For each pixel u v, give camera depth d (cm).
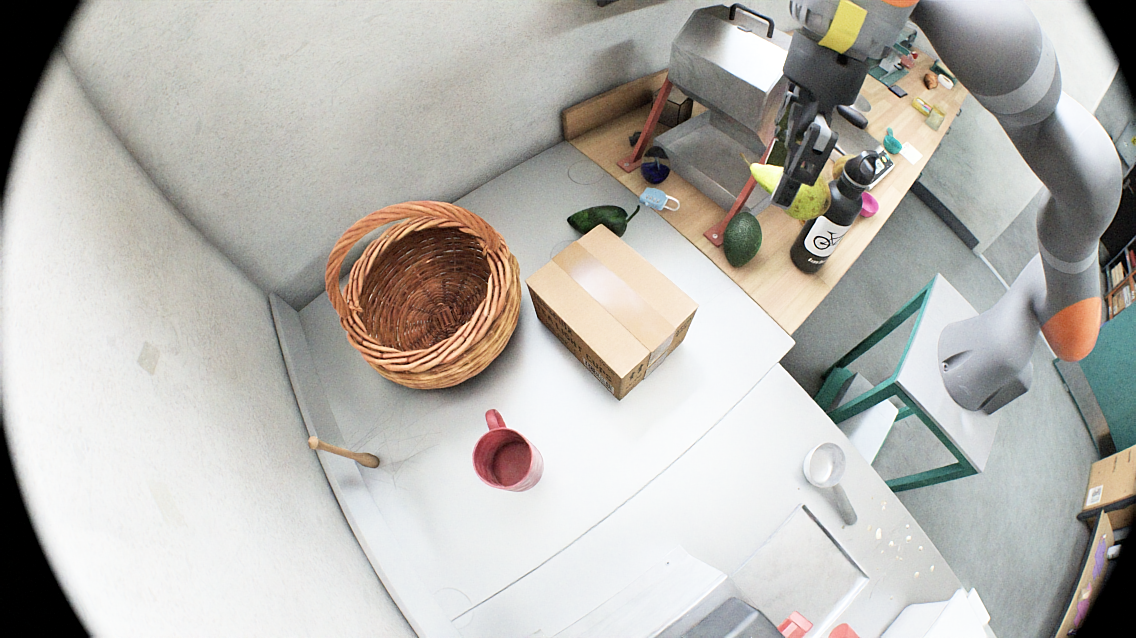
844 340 156.9
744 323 66.0
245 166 45.5
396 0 43.8
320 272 71.1
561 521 52.9
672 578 43.3
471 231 60.9
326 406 60.4
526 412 60.9
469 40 57.4
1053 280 32.5
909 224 187.2
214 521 22.0
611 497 54.3
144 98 24.8
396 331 66.9
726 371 62.3
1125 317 66.7
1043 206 29.8
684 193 80.3
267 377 48.6
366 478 56.1
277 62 38.4
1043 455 110.2
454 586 48.2
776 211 77.4
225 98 35.8
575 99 83.5
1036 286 41.8
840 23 20.3
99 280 18.4
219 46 29.8
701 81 61.2
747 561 46.9
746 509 51.9
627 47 79.7
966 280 167.3
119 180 24.4
